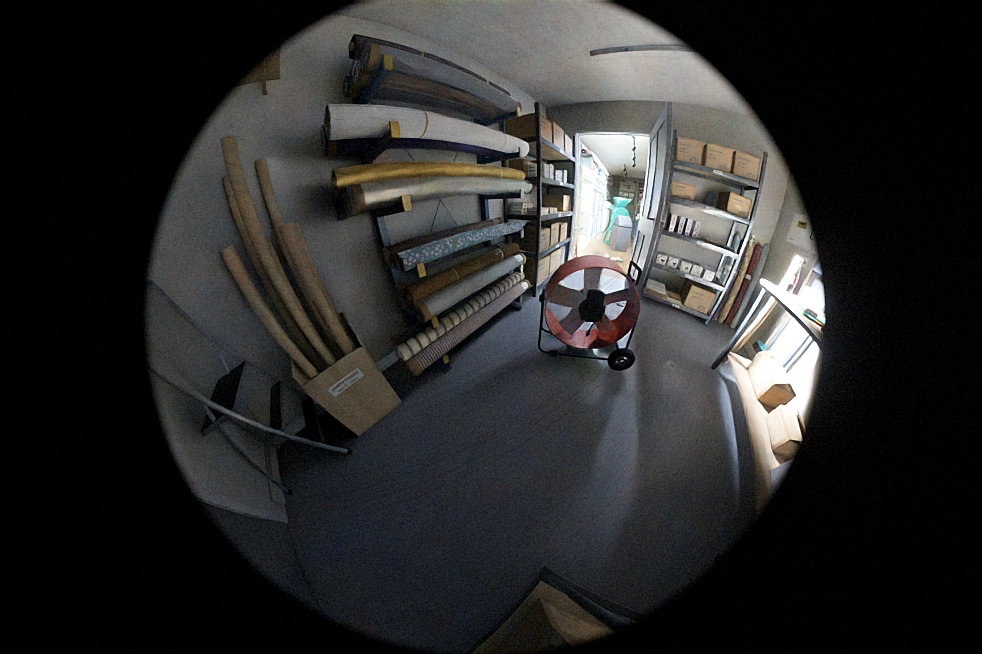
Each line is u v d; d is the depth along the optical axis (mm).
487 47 633
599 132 1495
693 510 344
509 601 270
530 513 588
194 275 282
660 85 596
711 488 374
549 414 1008
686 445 625
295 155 480
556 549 434
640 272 855
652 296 1799
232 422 482
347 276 965
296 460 705
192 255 253
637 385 1049
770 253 669
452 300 1144
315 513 490
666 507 424
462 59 726
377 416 1003
